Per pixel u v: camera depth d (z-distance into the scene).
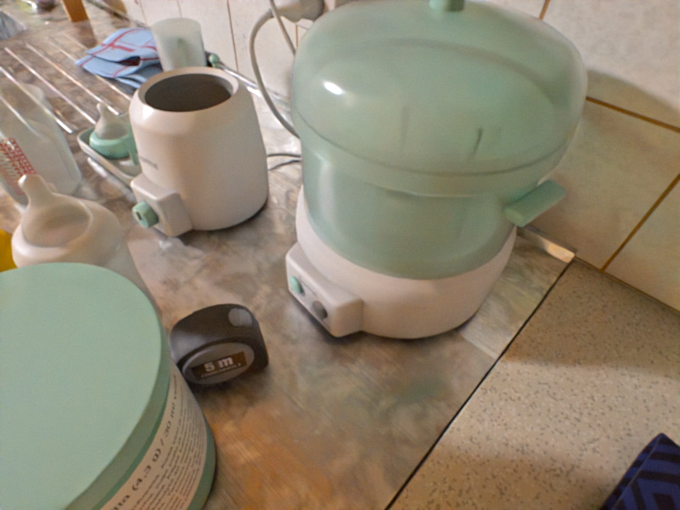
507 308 0.388
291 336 0.362
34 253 0.254
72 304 0.196
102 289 0.203
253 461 0.292
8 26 0.930
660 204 0.351
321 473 0.288
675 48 0.291
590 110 0.350
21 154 0.421
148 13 0.799
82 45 0.774
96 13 0.896
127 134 0.528
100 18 0.876
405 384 0.334
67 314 0.192
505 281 0.410
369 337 0.363
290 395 0.326
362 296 0.318
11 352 0.179
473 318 0.379
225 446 0.299
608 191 0.374
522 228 0.449
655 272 0.384
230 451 0.297
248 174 0.417
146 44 0.687
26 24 0.844
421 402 0.324
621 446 0.305
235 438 0.303
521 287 0.405
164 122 0.358
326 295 0.322
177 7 0.715
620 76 0.322
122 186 0.497
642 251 0.382
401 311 0.319
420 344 0.359
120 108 0.622
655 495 0.260
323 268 0.329
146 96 0.398
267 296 0.391
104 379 0.171
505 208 0.250
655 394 0.333
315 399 0.324
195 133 0.361
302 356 0.349
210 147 0.374
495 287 0.404
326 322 0.346
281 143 0.568
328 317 0.337
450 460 0.296
